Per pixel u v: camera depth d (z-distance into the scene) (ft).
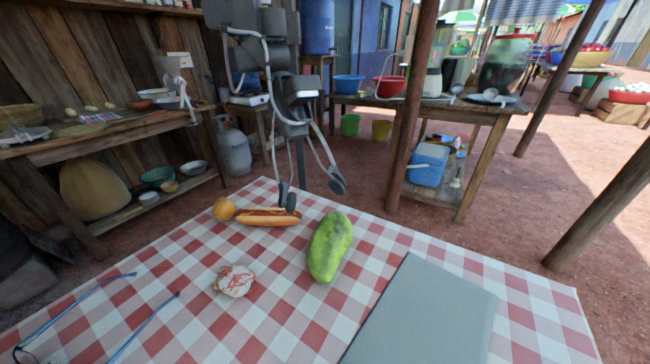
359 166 7.400
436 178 5.015
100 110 4.711
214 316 1.033
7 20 3.840
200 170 6.068
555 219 4.939
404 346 0.899
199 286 1.167
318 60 8.644
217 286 1.080
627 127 9.917
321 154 8.303
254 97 6.555
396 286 1.127
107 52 4.985
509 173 6.687
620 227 4.675
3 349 0.938
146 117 4.315
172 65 4.221
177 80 4.364
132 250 4.494
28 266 3.526
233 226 1.559
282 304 1.073
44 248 3.847
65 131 3.588
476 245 4.360
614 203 2.989
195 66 6.645
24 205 4.577
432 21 3.185
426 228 4.806
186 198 6.052
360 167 7.330
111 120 4.185
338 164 7.562
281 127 1.238
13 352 0.845
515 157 7.665
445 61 4.329
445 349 0.885
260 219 1.487
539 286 1.116
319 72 8.866
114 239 4.776
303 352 0.901
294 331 0.969
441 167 4.844
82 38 4.617
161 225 5.125
